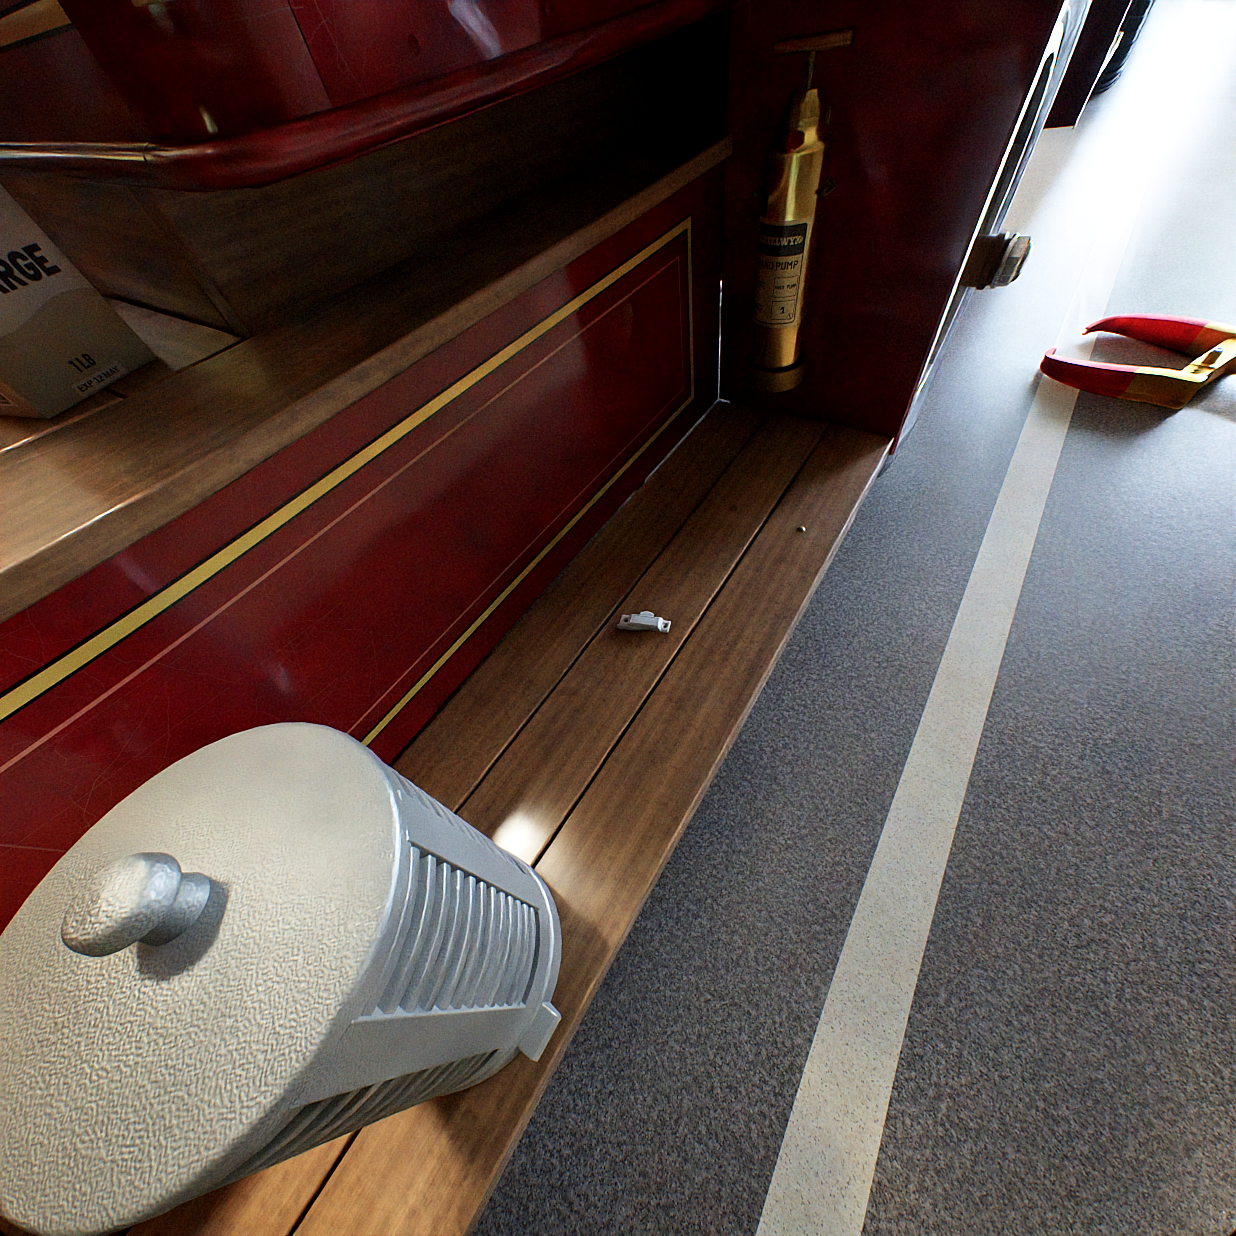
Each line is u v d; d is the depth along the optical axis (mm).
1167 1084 696
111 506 294
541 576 690
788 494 764
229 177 283
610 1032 796
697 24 753
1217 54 3516
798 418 880
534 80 390
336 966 184
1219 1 4501
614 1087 758
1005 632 1127
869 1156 687
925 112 557
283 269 444
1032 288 2041
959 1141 686
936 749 992
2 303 354
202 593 354
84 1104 170
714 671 595
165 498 308
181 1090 168
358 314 438
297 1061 170
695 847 944
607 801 519
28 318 366
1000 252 1095
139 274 484
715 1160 702
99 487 310
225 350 431
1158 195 2360
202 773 241
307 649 437
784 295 679
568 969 434
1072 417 1535
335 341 407
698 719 561
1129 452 1412
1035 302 1972
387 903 197
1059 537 1267
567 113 622
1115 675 1035
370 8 302
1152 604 1121
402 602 506
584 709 588
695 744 543
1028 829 888
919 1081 721
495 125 554
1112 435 1463
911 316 688
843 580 1279
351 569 444
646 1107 740
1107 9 1412
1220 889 811
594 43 420
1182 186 2375
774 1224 664
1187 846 849
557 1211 696
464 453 501
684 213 652
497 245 506
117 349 411
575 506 695
